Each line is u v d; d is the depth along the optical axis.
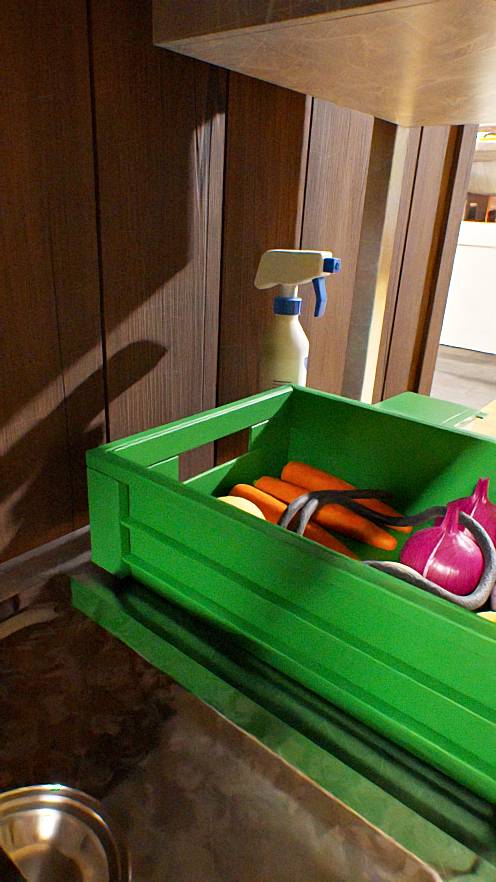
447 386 2.080
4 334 0.518
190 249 0.666
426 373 1.335
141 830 0.243
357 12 0.347
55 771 0.266
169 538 0.447
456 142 1.136
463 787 0.339
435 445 0.577
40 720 0.292
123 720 0.294
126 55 0.535
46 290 0.538
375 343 0.921
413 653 0.331
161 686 0.314
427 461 0.587
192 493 0.412
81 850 0.245
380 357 1.153
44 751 0.276
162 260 0.638
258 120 0.695
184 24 0.419
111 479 0.460
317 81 0.535
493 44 0.395
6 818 0.250
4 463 0.555
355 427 0.631
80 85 0.508
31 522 0.599
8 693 0.307
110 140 0.547
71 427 0.605
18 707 0.299
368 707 0.350
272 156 0.733
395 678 0.344
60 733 0.285
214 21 0.402
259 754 0.277
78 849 0.246
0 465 0.552
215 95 0.631
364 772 0.345
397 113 0.678
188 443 0.548
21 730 0.286
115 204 0.571
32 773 0.265
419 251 1.152
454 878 0.230
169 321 0.672
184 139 0.615
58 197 0.521
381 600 0.320
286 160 0.756
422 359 1.300
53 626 0.357
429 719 0.336
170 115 0.592
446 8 0.333
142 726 0.292
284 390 0.664
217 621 0.440
